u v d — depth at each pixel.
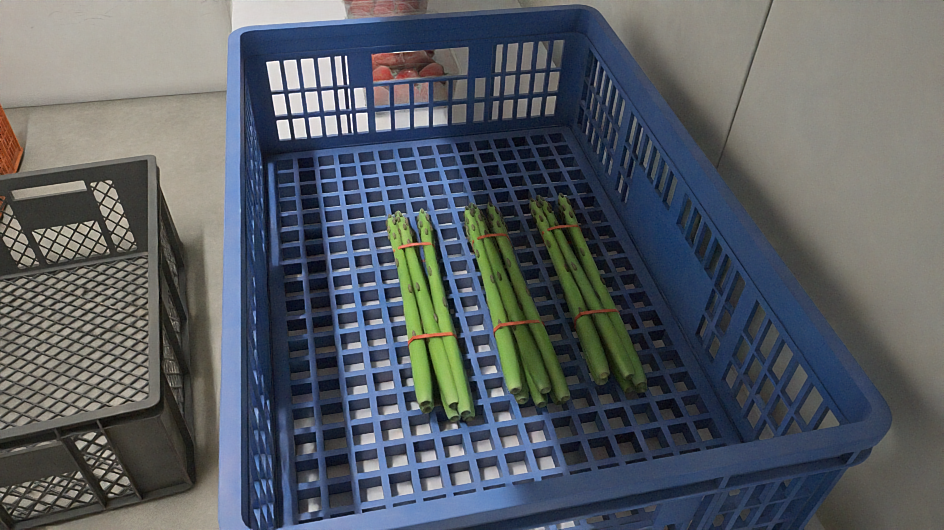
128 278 1.551
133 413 1.064
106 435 1.061
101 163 1.434
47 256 1.588
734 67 0.600
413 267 0.657
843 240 0.499
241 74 0.662
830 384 0.455
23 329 1.444
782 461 0.400
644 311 0.658
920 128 0.423
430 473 0.547
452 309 0.670
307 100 0.904
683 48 0.678
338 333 0.627
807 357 0.475
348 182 0.777
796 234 0.548
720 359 0.585
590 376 0.622
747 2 0.572
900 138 0.439
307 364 0.609
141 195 1.499
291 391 0.592
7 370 1.374
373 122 0.804
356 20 0.726
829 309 0.522
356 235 0.735
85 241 1.625
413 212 0.763
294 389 0.592
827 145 0.502
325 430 0.560
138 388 1.349
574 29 0.778
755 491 0.536
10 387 1.344
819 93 0.504
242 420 0.405
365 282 0.688
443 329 0.605
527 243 0.724
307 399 0.595
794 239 0.551
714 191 0.560
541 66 0.982
